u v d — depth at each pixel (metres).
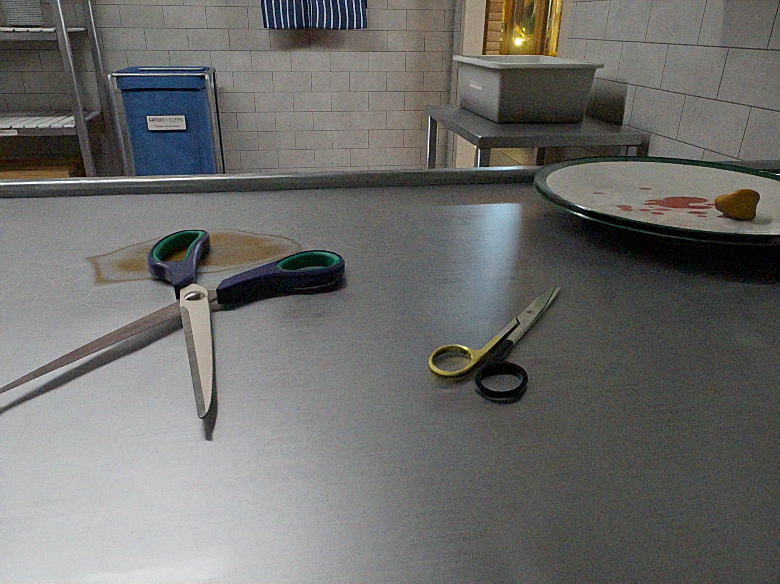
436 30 3.004
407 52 3.026
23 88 2.815
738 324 0.356
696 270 0.434
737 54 1.121
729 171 0.611
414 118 3.176
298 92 3.024
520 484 0.230
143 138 2.586
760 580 0.191
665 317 0.363
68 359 0.297
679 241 0.443
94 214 0.541
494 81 1.481
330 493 0.224
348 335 0.338
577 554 0.200
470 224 0.527
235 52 2.897
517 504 0.220
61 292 0.386
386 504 0.219
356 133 3.160
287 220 0.531
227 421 0.264
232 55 2.901
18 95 2.824
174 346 0.324
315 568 0.193
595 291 0.397
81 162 2.821
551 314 0.365
